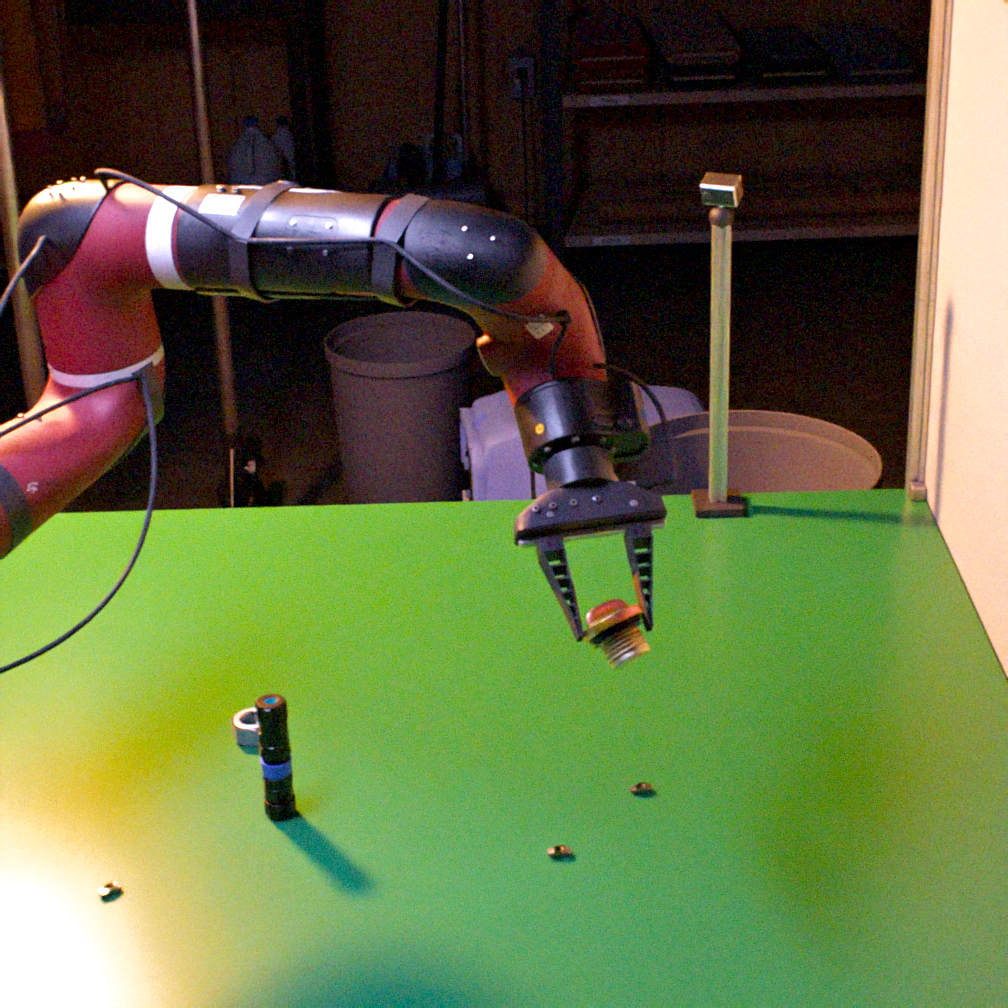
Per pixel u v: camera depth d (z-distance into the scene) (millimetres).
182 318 5302
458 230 1613
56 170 5851
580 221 5559
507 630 2218
